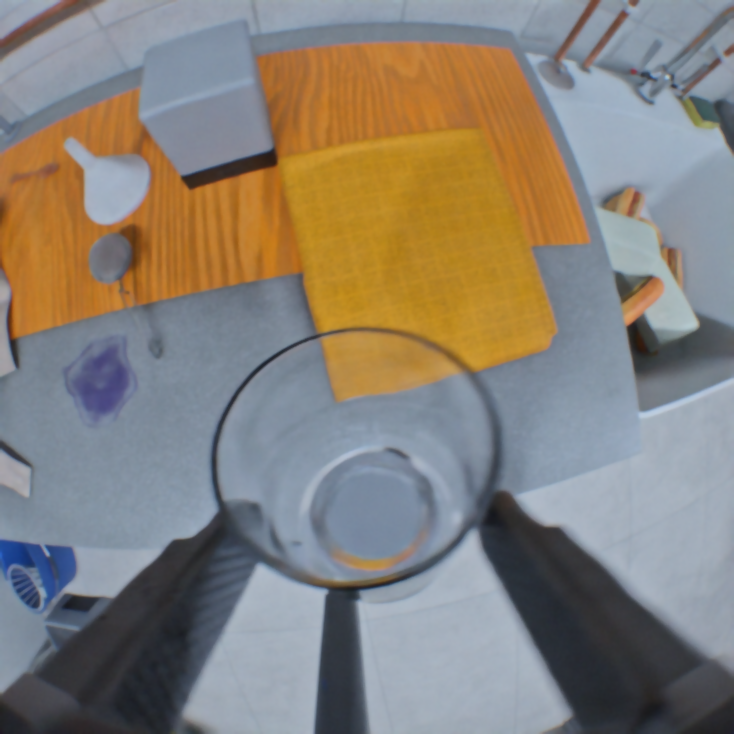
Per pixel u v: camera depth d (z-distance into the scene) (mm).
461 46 375
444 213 334
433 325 326
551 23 373
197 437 320
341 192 326
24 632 815
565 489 1241
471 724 1120
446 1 348
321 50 362
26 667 715
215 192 337
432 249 332
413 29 378
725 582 1249
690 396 398
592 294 356
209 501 315
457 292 328
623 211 681
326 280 320
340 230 325
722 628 1222
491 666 1158
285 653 1122
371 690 1123
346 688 476
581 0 313
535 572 70
